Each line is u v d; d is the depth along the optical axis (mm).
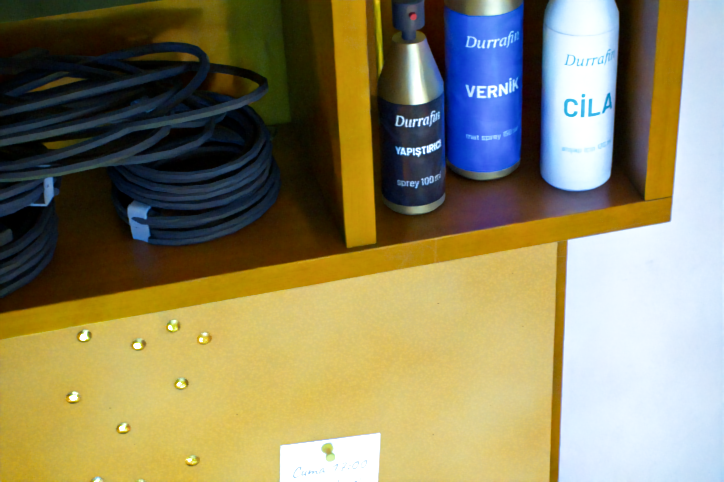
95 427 1034
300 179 893
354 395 1074
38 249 810
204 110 801
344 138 788
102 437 1040
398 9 791
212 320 1009
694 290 1214
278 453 1087
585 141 845
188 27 904
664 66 808
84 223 863
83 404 1021
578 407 1245
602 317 1200
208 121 831
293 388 1057
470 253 844
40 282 813
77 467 1049
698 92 1109
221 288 815
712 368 1268
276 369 1045
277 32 920
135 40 900
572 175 858
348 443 1097
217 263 821
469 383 1095
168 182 823
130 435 1045
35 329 801
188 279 809
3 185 796
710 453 1324
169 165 915
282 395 1058
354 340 1048
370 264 831
